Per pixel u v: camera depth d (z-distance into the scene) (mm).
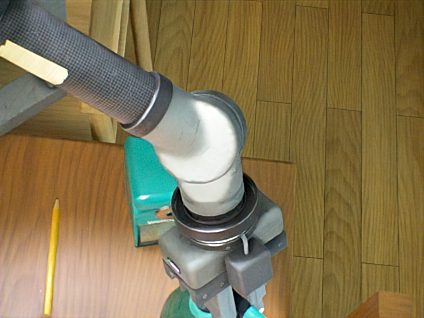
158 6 2020
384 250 1797
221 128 634
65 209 1028
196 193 679
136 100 611
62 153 1060
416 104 1957
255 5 2042
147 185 912
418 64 2005
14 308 972
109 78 599
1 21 559
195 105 633
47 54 577
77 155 1060
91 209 1031
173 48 1973
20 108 980
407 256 1795
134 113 616
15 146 1059
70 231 1017
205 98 643
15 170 1045
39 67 582
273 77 1959
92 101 607
